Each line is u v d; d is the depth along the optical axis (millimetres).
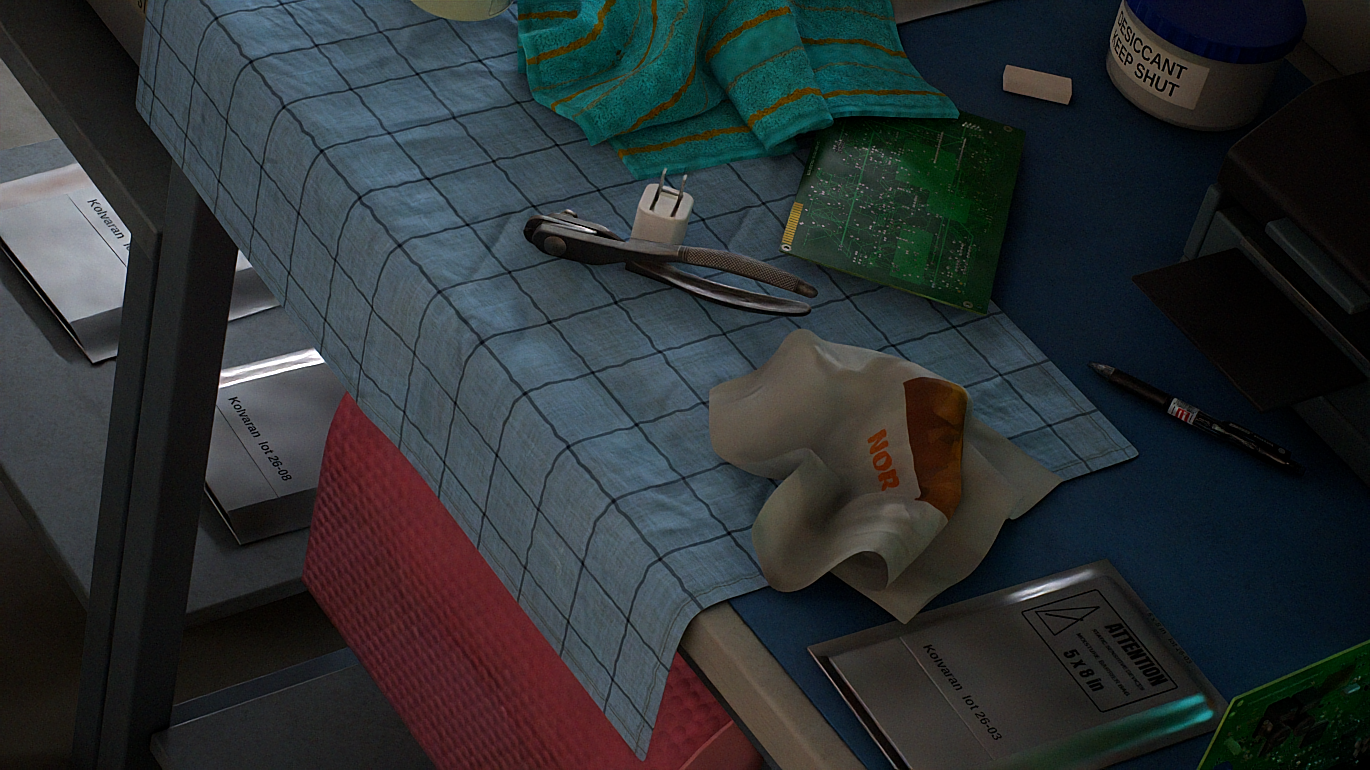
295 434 2724
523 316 1782
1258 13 2047
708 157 1924
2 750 2627
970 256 1889
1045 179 1992
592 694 1732
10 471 2637
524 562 1759
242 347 2814
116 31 2329
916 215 1908
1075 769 1600
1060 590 1684
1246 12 2045
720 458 1725
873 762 1578
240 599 2584
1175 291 1819
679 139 1931
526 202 1861
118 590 2458
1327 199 1821
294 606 2822
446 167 1871
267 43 1928
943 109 1991
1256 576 1745
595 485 1691
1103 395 1838
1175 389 1857
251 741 2468
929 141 1970
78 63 2339
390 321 1819
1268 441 1817
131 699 2416
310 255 1885
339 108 1893
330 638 2801
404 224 1821
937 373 1819
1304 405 1846
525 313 1785
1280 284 1841
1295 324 1819
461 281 1792
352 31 1956
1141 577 1725
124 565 2359
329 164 1856
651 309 1810
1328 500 1808
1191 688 1648
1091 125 2048
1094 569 1718
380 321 1827
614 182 1893
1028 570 1710
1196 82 2036
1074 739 1603
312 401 2761
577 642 1731
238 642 2775
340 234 1848
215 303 2171
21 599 2760
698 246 1863
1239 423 1845
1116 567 1727
